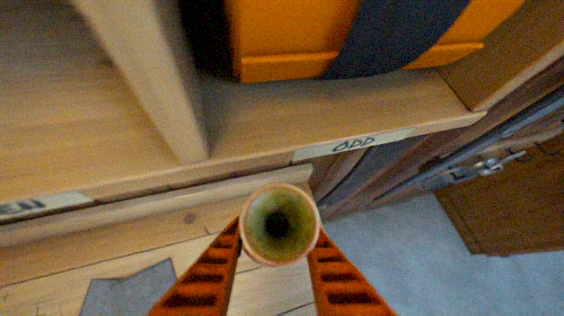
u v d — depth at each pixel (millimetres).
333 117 126
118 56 52
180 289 85
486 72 127
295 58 87
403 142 391
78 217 408
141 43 51
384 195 882
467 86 138
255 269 461
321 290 84
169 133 81
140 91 62
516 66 114
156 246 462
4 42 127
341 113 128
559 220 986
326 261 109
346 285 87
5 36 130
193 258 458
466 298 1288
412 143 398
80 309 401
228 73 134
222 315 80
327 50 91
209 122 116
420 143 619
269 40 80
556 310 1308
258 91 130
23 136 102
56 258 433
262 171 496
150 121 112
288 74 101
